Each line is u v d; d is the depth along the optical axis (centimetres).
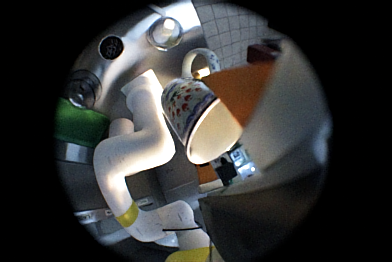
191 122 6.0
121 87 21.2
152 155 13.9
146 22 8.8
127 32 8.9
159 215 15.2
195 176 58.8
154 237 11.2
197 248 7.1
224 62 107.7
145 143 13.5
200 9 32.8
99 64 11.2
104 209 14.3
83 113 17.5
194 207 52.5
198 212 50.4
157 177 70.0
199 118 5.3
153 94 22.5
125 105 27.5
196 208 51.8
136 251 18.3
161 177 68.5
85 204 16.2
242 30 58.8
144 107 17.7
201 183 10.0
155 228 12.4
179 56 21.6
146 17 7.6
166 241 36.9
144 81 20.1
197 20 12.0
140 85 19.0
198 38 17.6
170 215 15.6
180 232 14.0
